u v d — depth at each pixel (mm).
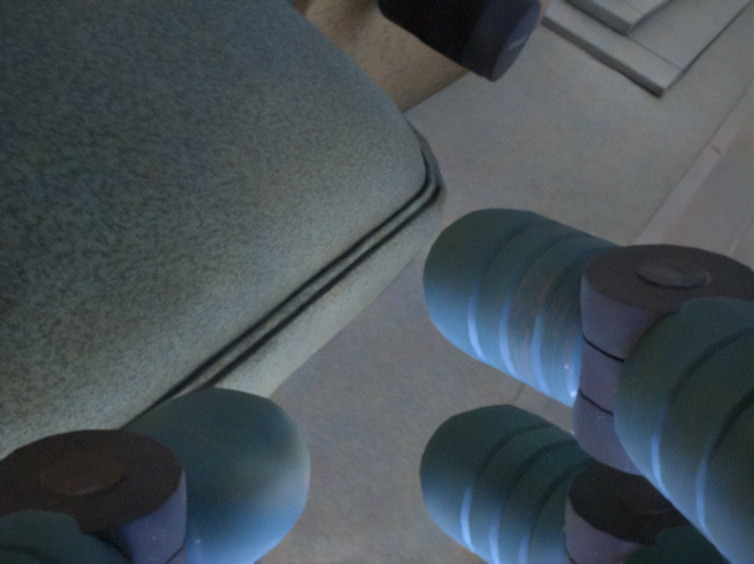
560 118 1495
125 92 542
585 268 188
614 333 180
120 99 537
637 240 1308
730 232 1234
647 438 169
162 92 555
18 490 196
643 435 170
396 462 908
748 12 2185
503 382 1036
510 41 976
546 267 195
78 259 465
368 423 929
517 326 196
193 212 516
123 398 459
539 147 1409
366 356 990
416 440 936
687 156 1561
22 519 187
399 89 1263
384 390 966
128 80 549
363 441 911
